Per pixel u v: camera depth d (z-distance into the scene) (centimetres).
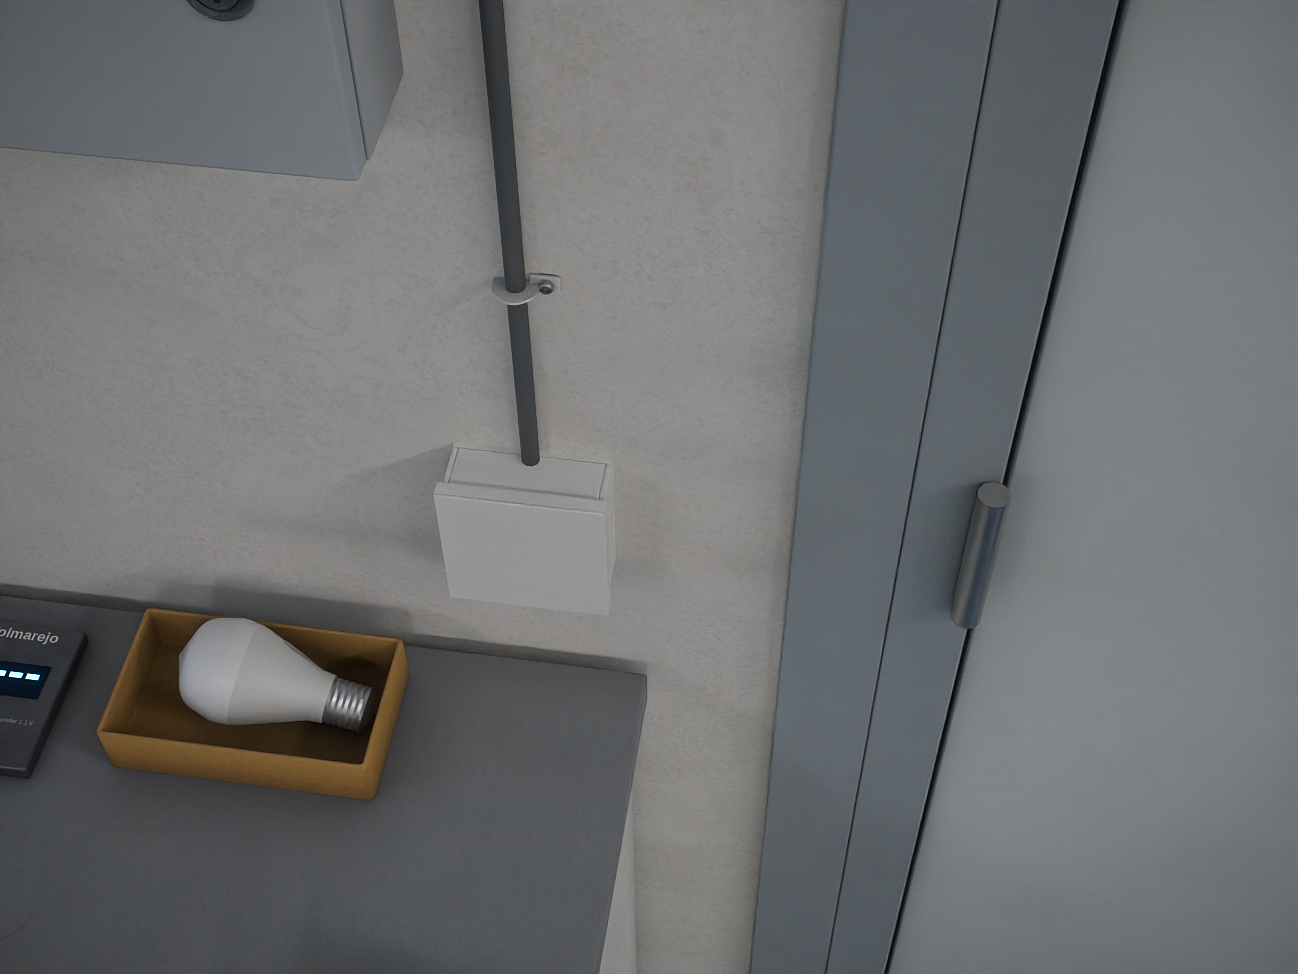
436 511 86.6
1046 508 85.2
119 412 90.3
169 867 91.8
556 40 68.0
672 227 74.7
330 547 96.8
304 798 94.4
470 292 79.6
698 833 116.0
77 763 95.9
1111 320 75.1
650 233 75.1
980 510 82.2
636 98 69.6
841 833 110.7
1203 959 119.2
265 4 60.1
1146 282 73.1
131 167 76.7
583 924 89.6
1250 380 76.6
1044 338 76.5
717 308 78.0
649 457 86.7
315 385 86.3
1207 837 106.8
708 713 104.3
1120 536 86.0
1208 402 78.0
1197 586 88.2
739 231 74.3
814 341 77.1
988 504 81.6
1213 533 84.8
